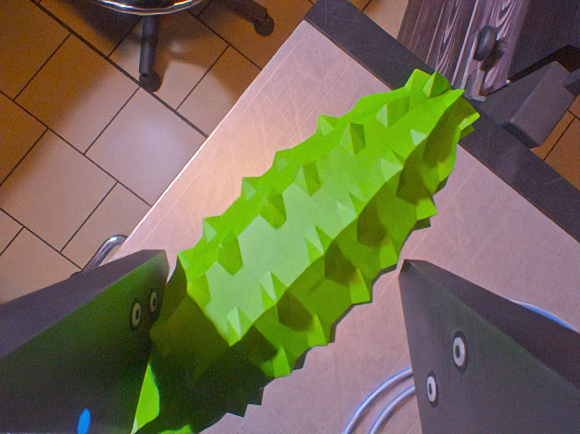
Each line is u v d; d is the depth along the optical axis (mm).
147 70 1087
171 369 130
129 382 112
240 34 1188
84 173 1141
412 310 131
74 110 1143
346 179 129
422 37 904
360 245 129
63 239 1132
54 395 75
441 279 116
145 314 123
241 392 132
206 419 134
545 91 382
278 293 122
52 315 78
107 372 97
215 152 359
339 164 131
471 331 90
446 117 140
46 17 1143
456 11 740
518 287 379
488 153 376
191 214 356
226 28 1185
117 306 102
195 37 1176
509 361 75
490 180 380
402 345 369
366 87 372
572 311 383
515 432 72
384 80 369
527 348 72
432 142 136
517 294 379
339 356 364
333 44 370
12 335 68
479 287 110
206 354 126
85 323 85
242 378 131
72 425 82
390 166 127
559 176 384
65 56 1144
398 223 133
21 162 1128
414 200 134
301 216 127
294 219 127
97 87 1150
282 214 127
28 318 76
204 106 1174
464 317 94
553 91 383
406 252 371
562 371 64
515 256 380
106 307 95
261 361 130
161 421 134
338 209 126
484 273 377
